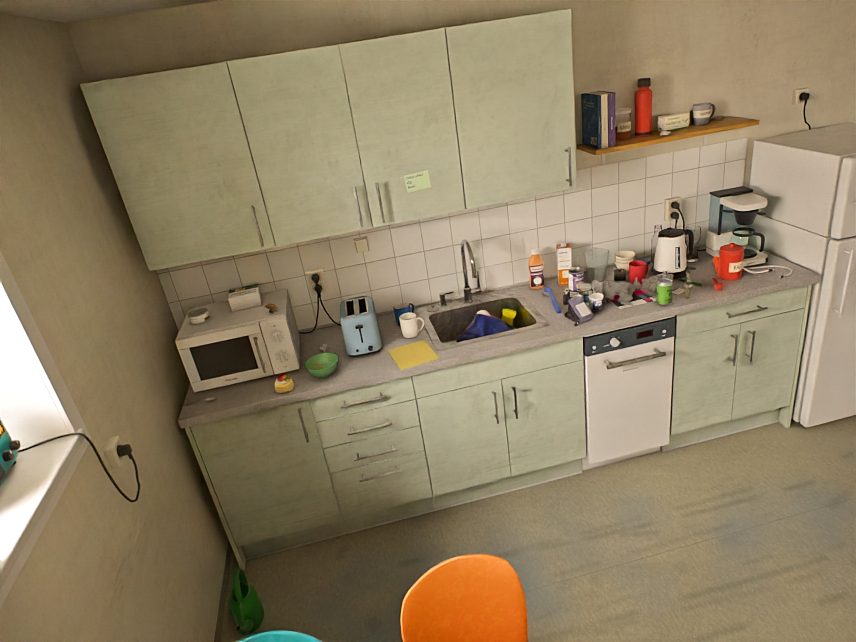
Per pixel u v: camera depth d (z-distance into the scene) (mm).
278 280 2845
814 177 2689
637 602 2370
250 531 2720
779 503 2719
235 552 2752
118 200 2418
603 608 2367
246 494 2633
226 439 2500
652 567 2507
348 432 2610
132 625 1762
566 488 2995
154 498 2127
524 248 3042
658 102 2880
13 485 1468
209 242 2389
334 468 2673
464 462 2813
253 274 2808
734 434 3182
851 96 3080
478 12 2552
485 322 2873
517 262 3067
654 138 2756
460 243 2959
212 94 2175
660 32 2745
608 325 2614
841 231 2619
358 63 2233
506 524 2835
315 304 2933
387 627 2426
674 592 2387
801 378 3041
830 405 3054
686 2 2714
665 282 2643
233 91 2185
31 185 1731
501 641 1697
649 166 2999
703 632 2221
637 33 2726
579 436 2893
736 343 2801
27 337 1514
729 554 2511
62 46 2186
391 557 2752
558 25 2325
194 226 2352
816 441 3047
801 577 2368
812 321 2886
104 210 2246
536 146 2505
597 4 2638
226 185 2314
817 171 2666
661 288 2642
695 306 2668
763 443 3089
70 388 1701
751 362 2927
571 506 2881
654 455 3122
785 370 2995
